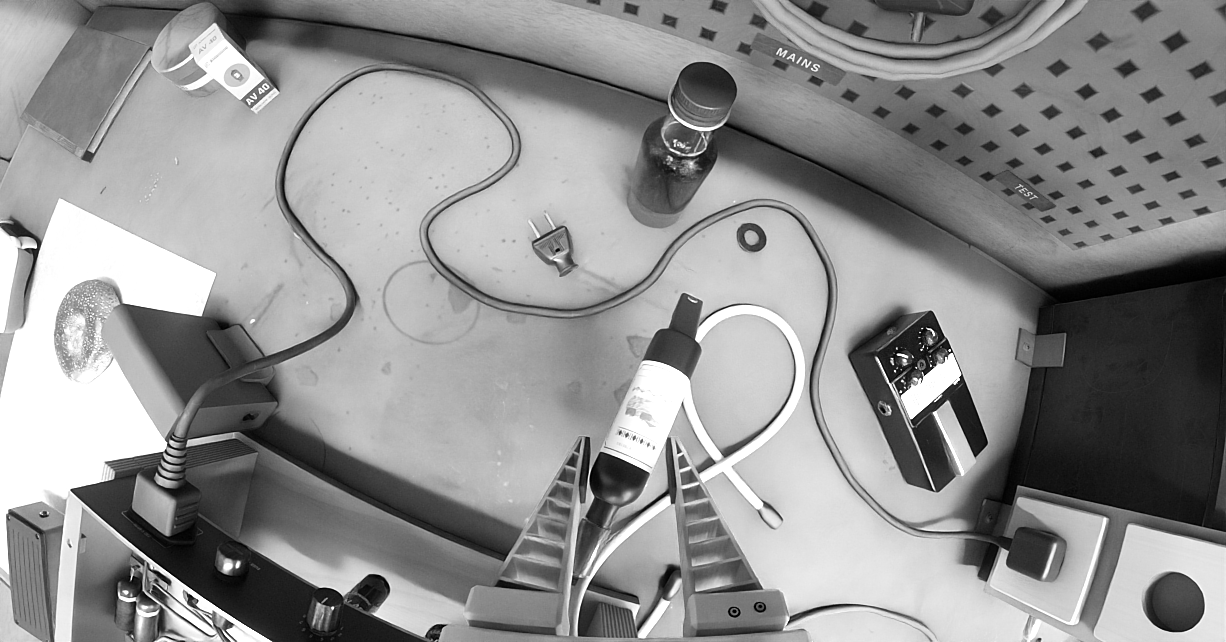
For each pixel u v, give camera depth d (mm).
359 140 311
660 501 298
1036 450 311
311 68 314
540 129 325
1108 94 137
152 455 183
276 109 307
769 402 318
